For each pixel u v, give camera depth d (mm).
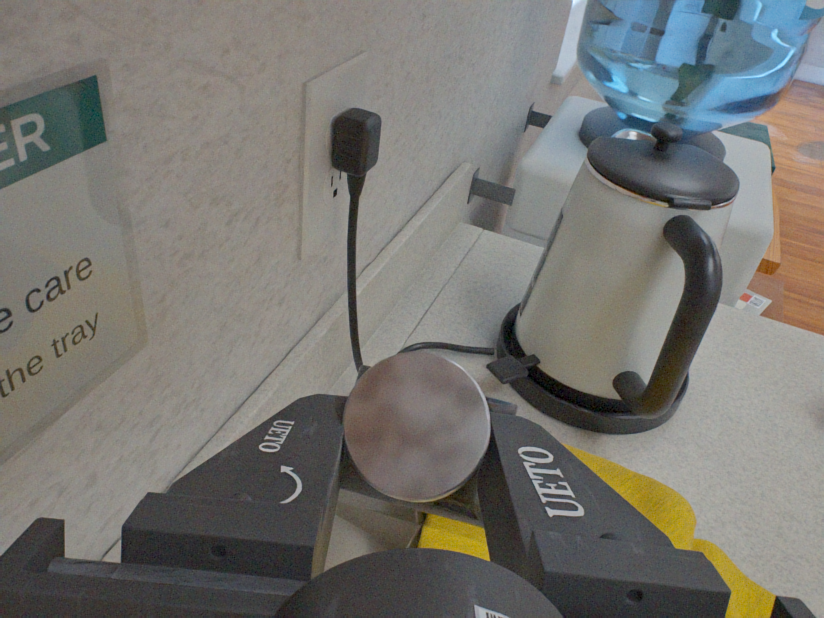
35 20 228
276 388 485
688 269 466
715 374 684
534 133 1277
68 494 327
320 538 137
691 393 656
